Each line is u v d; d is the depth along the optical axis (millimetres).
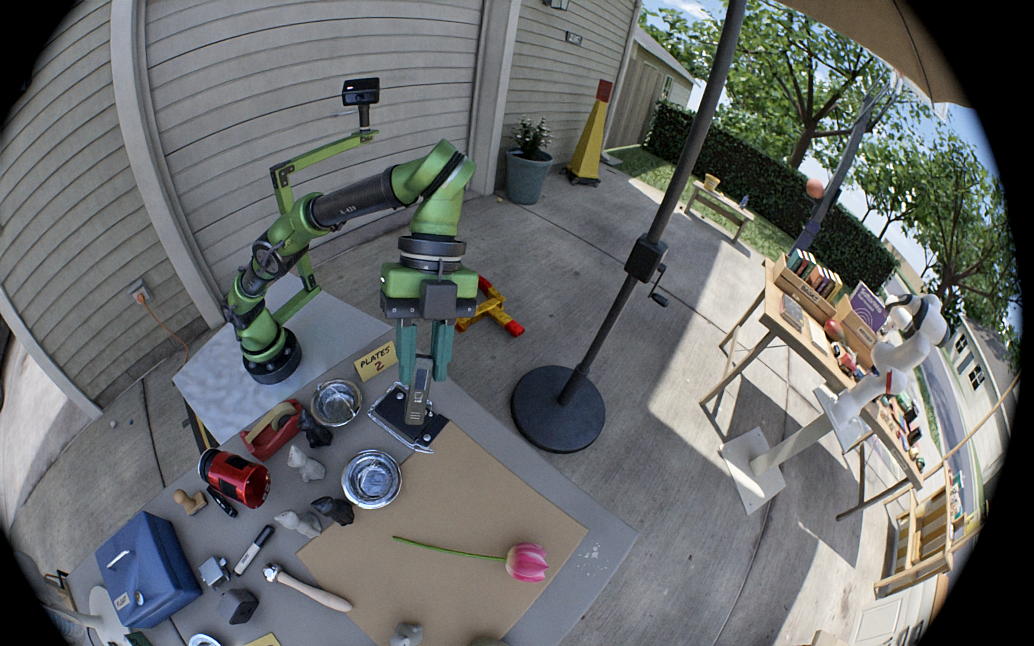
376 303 1840
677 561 1021
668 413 1555
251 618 295
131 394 1094
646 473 1318
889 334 700
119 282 878
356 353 723
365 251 2165
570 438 1358
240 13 712
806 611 656
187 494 409
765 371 1852
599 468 1326
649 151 5585
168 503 377
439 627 371
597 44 2554
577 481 1279
